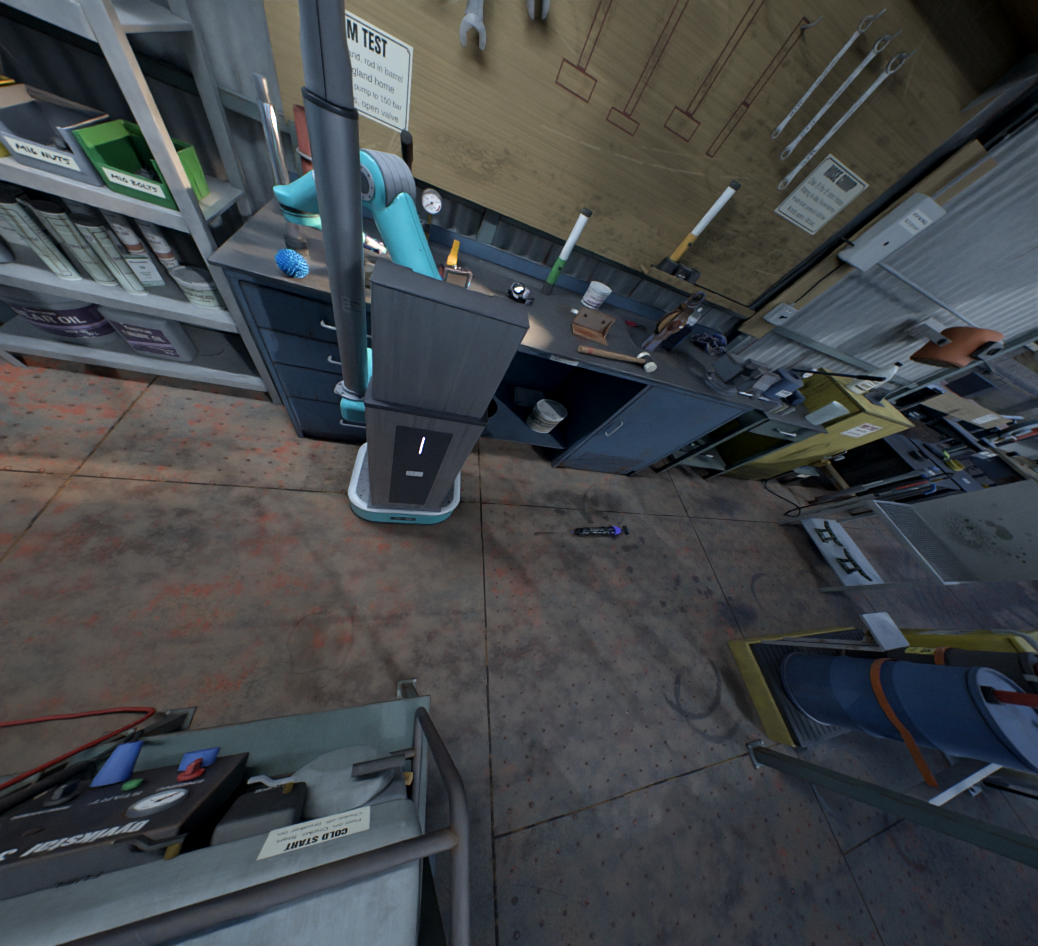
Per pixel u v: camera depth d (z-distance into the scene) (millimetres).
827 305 1611
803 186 1073
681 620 1656
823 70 836
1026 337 1868
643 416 1472
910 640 1830
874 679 1242
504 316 463
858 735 1640
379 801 564
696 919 1020
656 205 1101
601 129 917
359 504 1164
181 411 1357
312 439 1498
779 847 1220
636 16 743
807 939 1091
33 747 773
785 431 1803
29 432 1126
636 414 1453
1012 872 1508
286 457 1405
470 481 1683
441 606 1282
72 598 936
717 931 1022
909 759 1668
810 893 1171
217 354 1422
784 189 1078
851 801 1426
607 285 1448
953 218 1259
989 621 2813
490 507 1635
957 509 2019
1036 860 791
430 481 973
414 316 447
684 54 799
